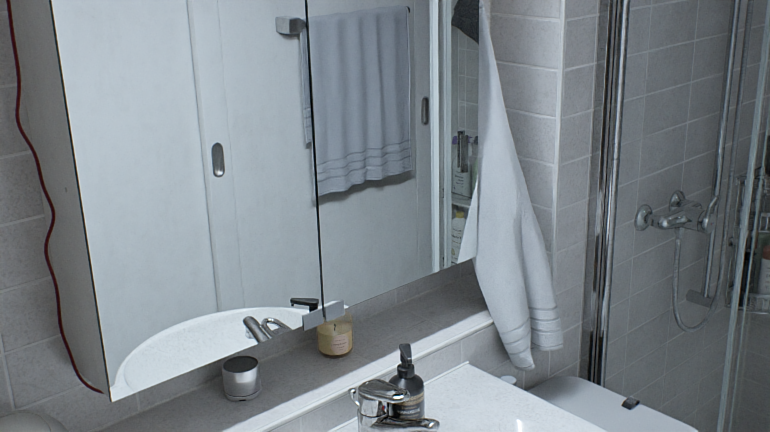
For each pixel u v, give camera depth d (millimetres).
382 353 1699
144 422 1494
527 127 1879
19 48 1231
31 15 1169
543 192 1891
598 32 1828
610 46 1822
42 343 1373
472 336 1786
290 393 1570
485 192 1755
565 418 1591
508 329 1785
